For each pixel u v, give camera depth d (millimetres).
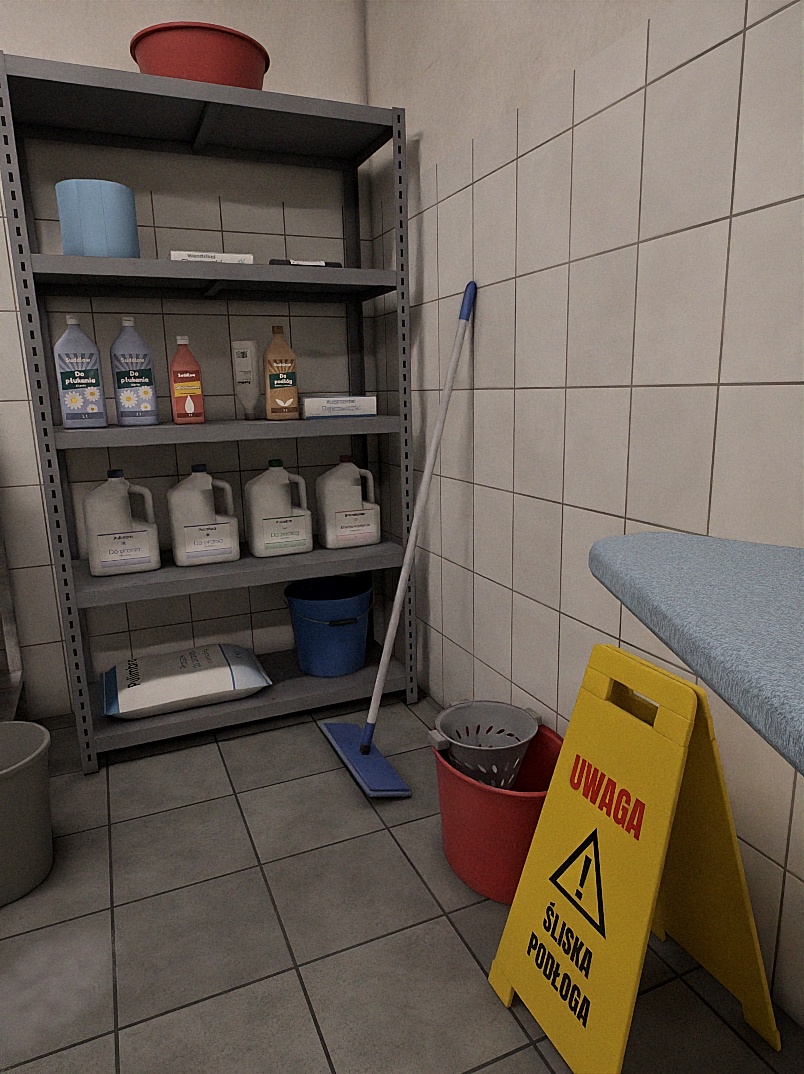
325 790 1781
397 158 1896
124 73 1610
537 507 1612
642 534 590
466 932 1306
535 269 1520
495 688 1892
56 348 1779
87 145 1971
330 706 2254
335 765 1899
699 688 913
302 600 2160
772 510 1043
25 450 2055
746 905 990
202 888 1439
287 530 2120
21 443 2047
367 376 2431
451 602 2084
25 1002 1178
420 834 1596
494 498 1787
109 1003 1172
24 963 1260
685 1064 1043
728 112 1038
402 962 1241
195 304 2164
